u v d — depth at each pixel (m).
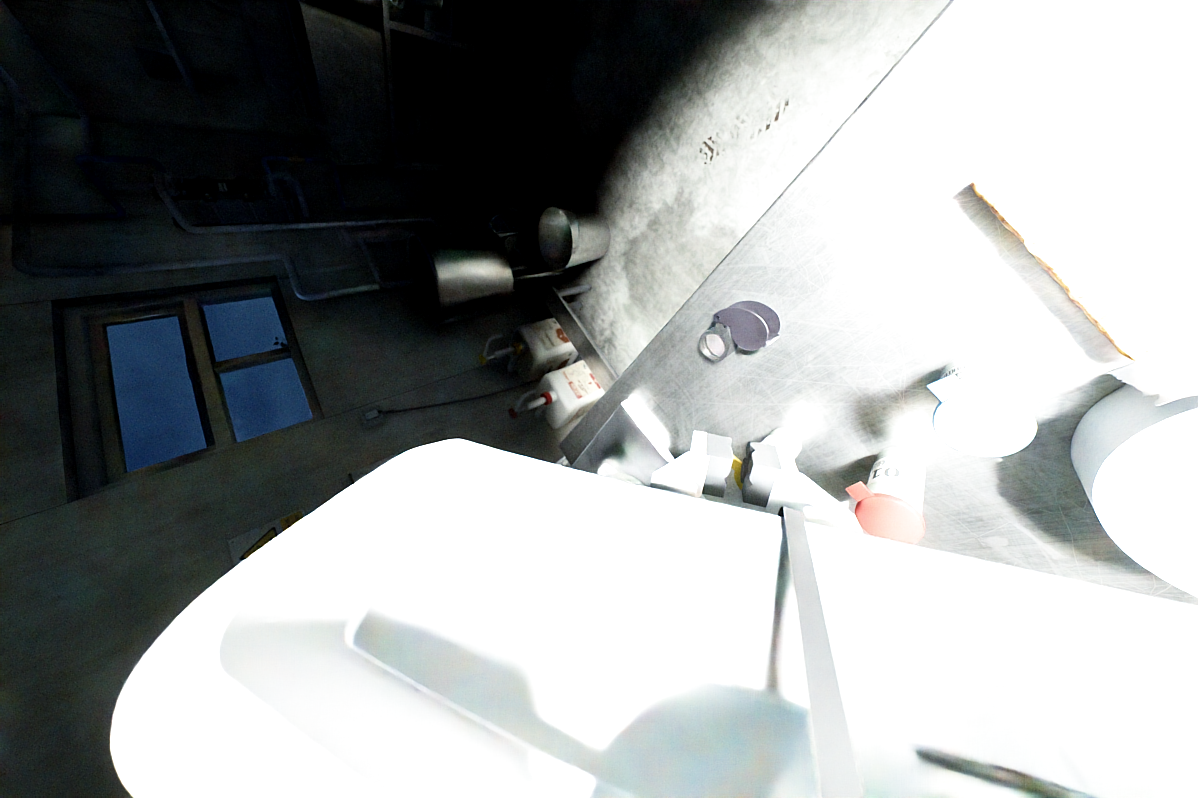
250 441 1.194
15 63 1.279
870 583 0.057
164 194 1.227
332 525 0.061
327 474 1.219
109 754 0.708
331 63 1.509
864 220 0.199
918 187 0.176
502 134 1.935
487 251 1.543
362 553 0.059
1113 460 0.128
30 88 1.346
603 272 1.674
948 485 0.208
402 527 0.066
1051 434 0.166
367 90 1.682
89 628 0.789
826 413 0.256
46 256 1.156
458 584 0.058
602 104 1.334
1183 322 0.120
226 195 1.430
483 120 2.040
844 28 0.738
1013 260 0.158
